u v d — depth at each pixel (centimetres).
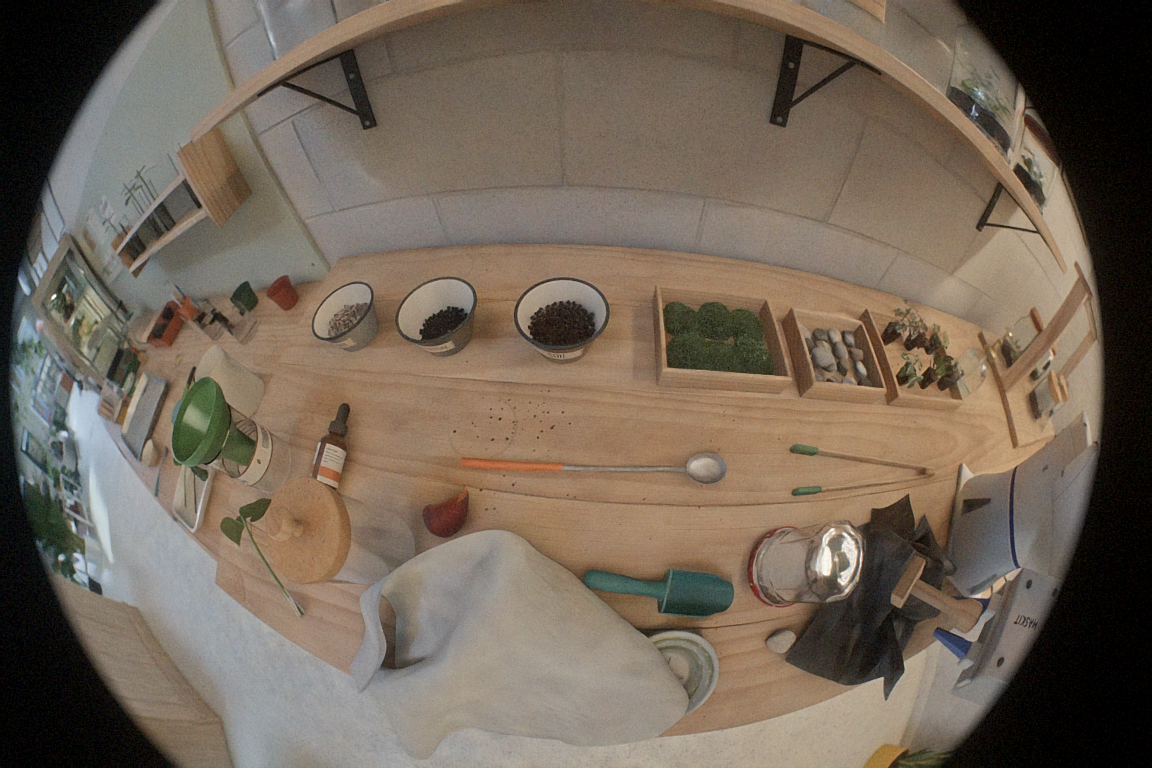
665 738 68.3
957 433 28.5
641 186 41.9
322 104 30.3
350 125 34.3
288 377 42.2
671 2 16.3
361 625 25.5
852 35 7.8
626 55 26.3
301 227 49.8
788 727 58.8
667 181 40.5
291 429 37.6
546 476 33.5
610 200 44.7
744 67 24.0
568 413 36.9
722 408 35.8
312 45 12.6
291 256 55.9
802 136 29.0
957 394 29.8
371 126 34.6
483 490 33.1
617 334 41.7
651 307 43.8
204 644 70.9
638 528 30.2
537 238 52.4
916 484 26.9
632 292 45.2
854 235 38.6
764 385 34.7
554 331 38.8
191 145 22.4
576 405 37.3
